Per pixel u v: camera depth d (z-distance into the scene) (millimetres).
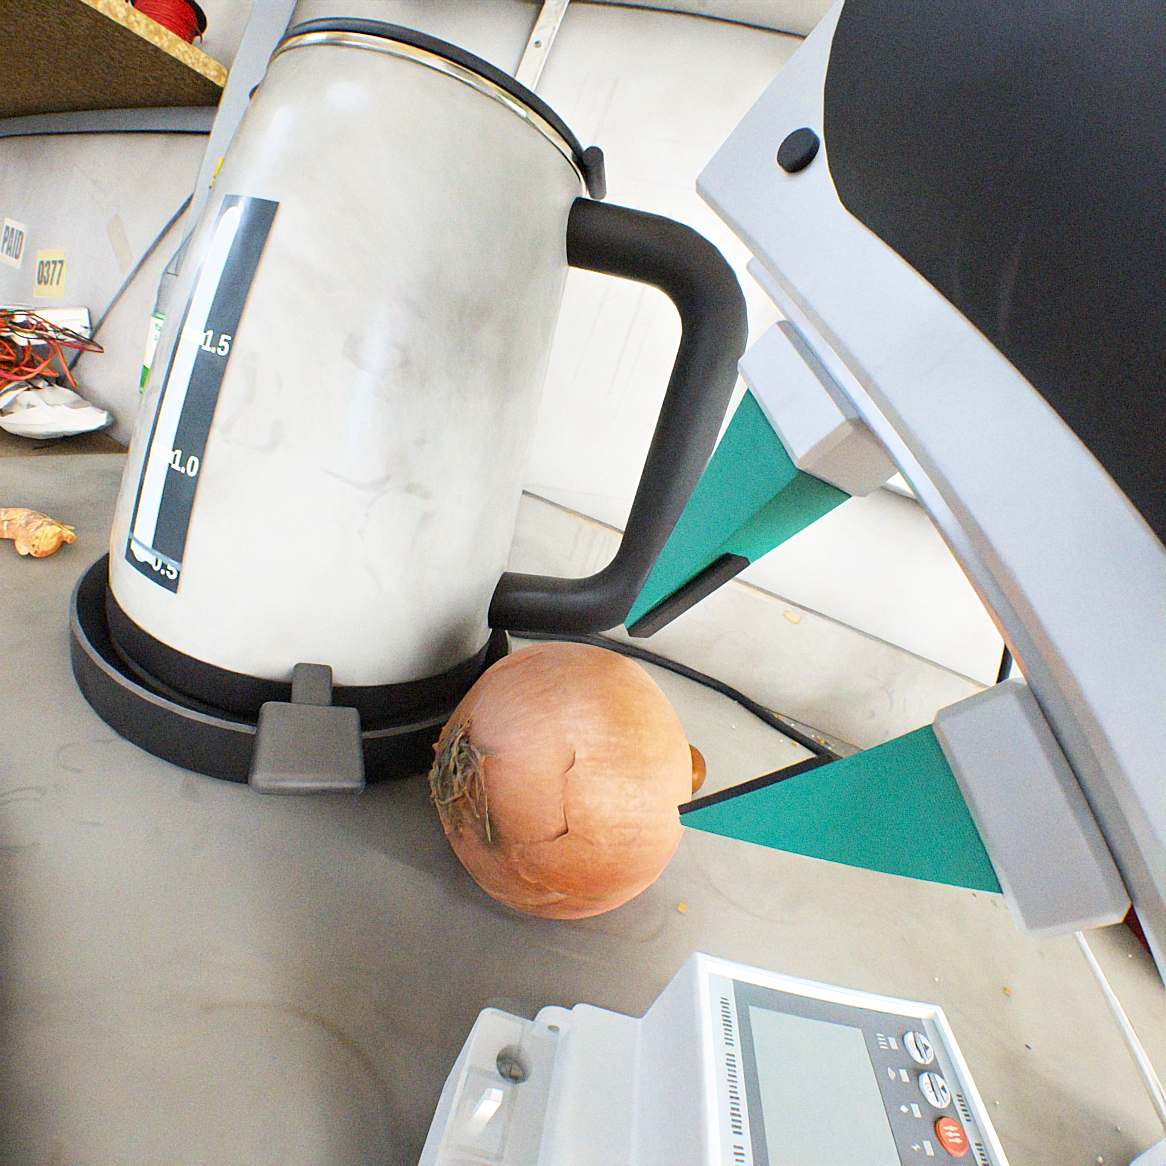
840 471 78
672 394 175
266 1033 84
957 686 288
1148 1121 99
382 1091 82
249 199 115
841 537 311
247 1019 85
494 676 134
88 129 412
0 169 488
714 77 276
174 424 125
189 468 125
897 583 307
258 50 329
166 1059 71
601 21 285
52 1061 61
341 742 119
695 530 98
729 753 257
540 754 112
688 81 281
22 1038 62
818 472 77
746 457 88
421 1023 98
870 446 74
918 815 57
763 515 86
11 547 188
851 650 303
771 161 63
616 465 342
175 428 125
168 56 280
